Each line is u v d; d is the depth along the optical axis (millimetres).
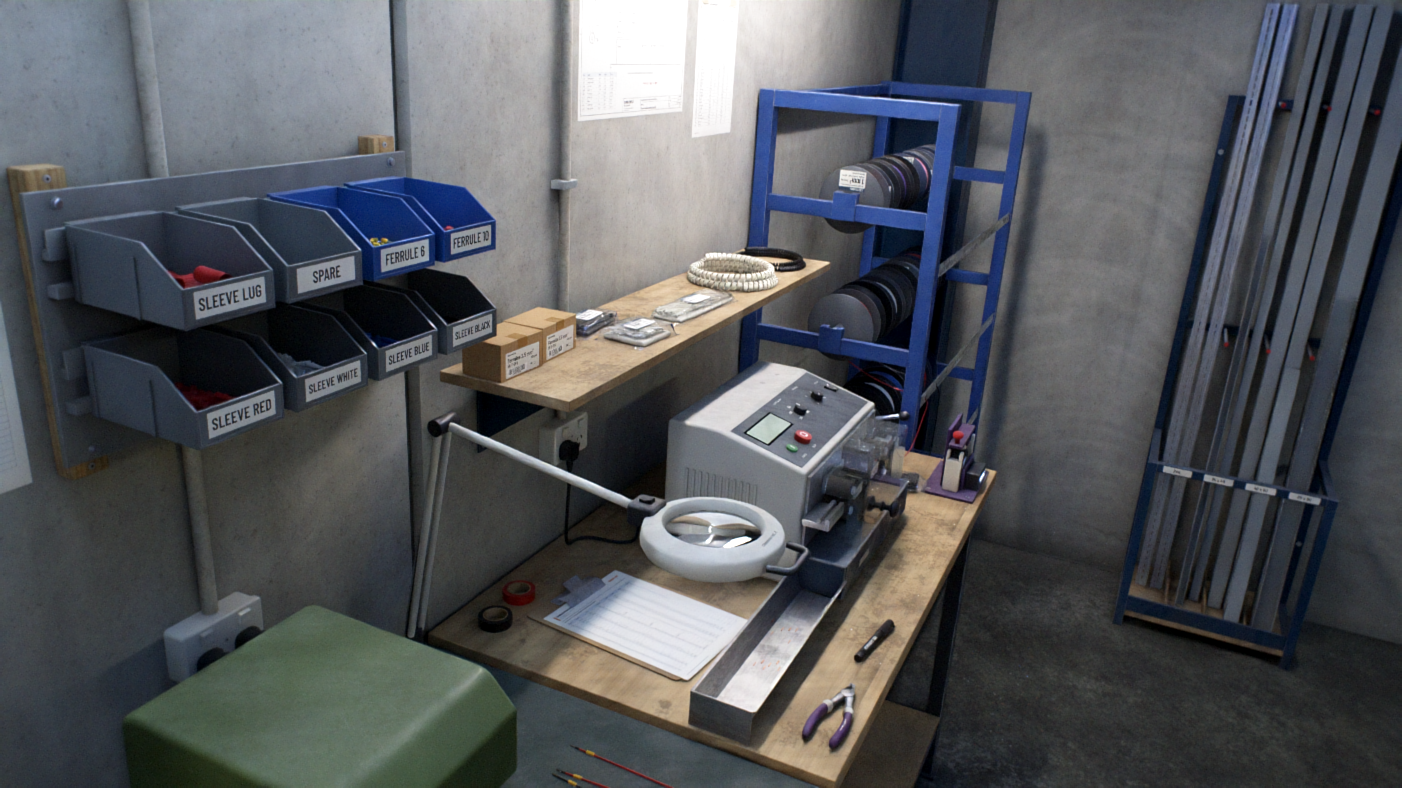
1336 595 3596
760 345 2922
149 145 1072
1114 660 3347
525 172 1719
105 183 1055
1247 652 3441
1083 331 3717
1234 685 3255
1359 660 3437
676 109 2168
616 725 1508
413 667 1071
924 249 2473
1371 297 3269
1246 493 3449
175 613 1242
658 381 2353
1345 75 3092
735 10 2335
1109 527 3876
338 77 1309
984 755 2861
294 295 1045
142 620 1201
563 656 1663
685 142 2239
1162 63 3370
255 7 1177
